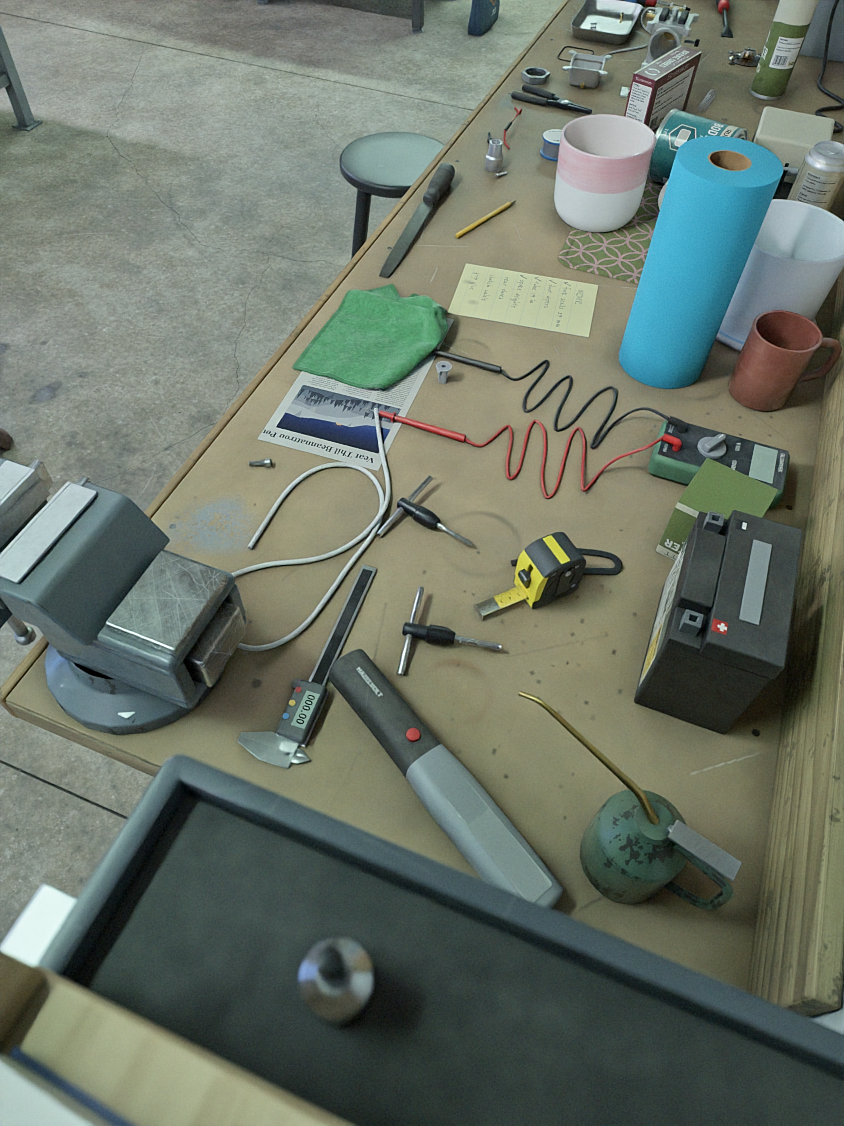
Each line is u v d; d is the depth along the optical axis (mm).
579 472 899
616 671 742
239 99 3465
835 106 1490
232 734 693
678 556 750
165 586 624
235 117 3359
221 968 226
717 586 642
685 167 799
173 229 2816
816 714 629
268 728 698
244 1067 211
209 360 2381
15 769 1595
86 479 644
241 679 726
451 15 4133
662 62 1364
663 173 1255
